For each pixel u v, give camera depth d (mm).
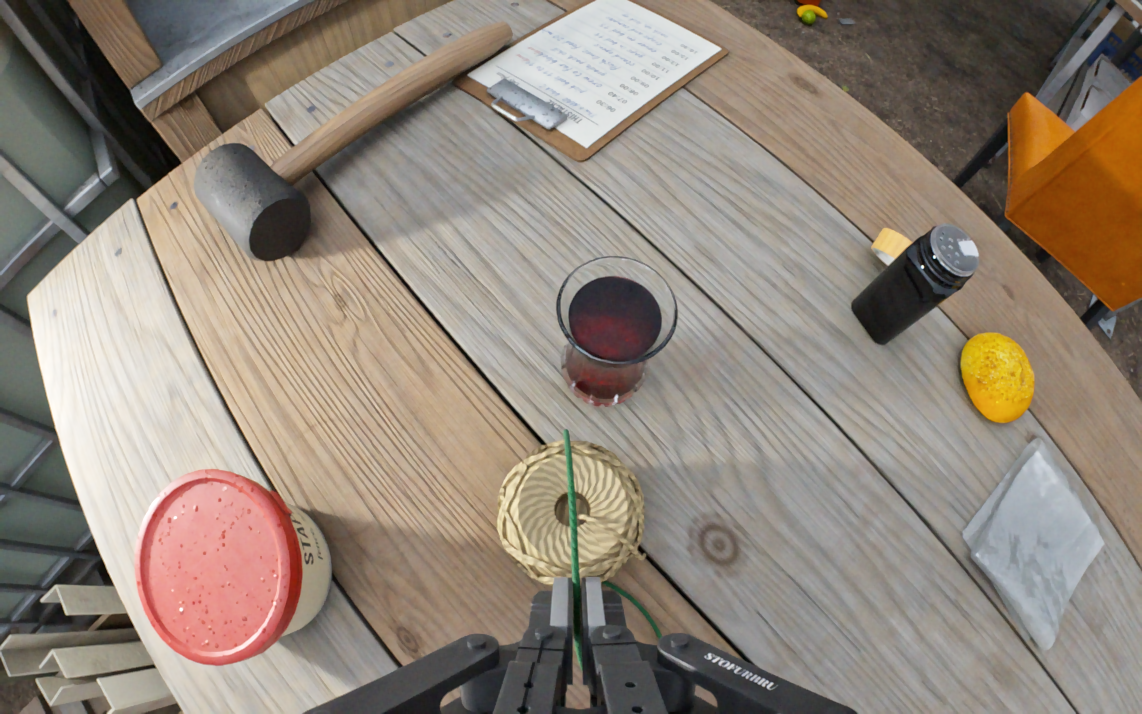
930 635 290
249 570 220
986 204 1500
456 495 312
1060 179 819
